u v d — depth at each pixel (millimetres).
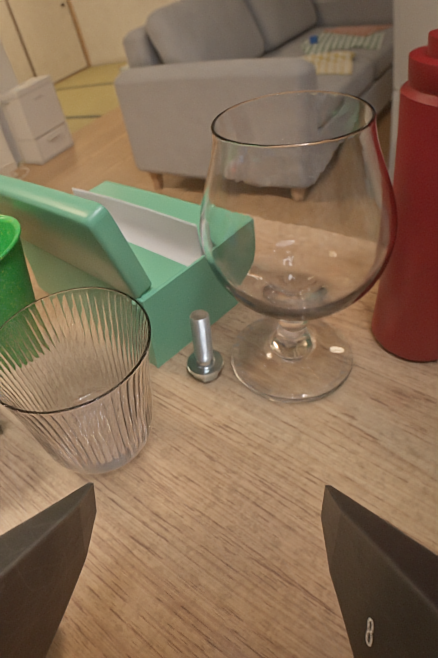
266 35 1665
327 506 94
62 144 2752
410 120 149
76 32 4535
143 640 184
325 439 215
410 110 147
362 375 230
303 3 1732
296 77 1073
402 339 215
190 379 281
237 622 173
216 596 185
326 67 1364
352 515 80
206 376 266
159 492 235
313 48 1592
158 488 237
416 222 172
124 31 4134
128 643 186
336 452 207
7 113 2625
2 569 80
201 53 1470
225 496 218
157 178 1887
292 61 1078
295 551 184
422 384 208
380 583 64
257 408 246
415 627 52
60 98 4017
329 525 91
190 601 188
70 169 2504
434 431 188
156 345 286
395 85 1090
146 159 1792
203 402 265
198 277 275
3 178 306
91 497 119
